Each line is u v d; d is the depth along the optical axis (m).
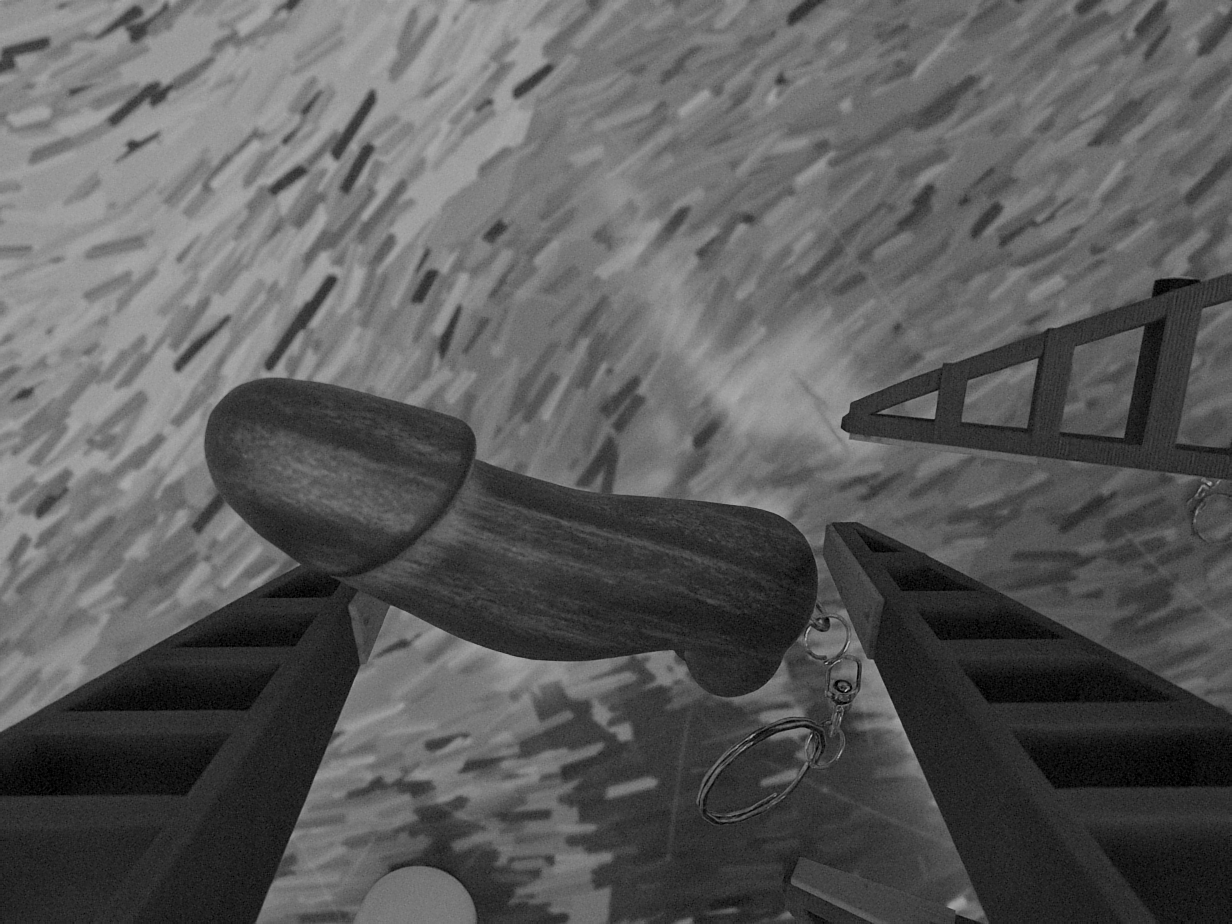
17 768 0.076
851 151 0.397
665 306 0.401
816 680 0.417
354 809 0.417
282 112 0.389
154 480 0.402
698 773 0.420
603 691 0.415
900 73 0.394
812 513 0.410
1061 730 0.075
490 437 0.404
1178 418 0.087
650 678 0.415
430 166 0.393
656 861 0.423
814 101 0.394
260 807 0.075
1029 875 0.065
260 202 0.392
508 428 0.404
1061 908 0.061
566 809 0.420
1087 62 0.396
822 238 0.400
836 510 0.411
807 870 0.122
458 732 0.415
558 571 0.099
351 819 0.418
